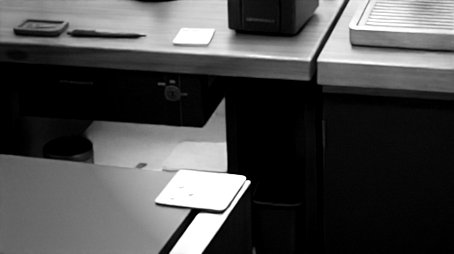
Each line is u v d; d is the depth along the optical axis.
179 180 1.791
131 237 1.646
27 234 1.654
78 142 2.420
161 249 1.619
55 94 2.235
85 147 2.399
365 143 2.187
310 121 2.208
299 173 2.456
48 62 2.209
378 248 2.245
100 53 2.188
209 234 1.657
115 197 1.752
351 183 2.215
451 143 2.161
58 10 2.367
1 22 2.304
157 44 2.196
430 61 2.118
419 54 2.149
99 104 2.227
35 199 1.746
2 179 1.804
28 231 1.661
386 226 2.229
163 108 2.209
